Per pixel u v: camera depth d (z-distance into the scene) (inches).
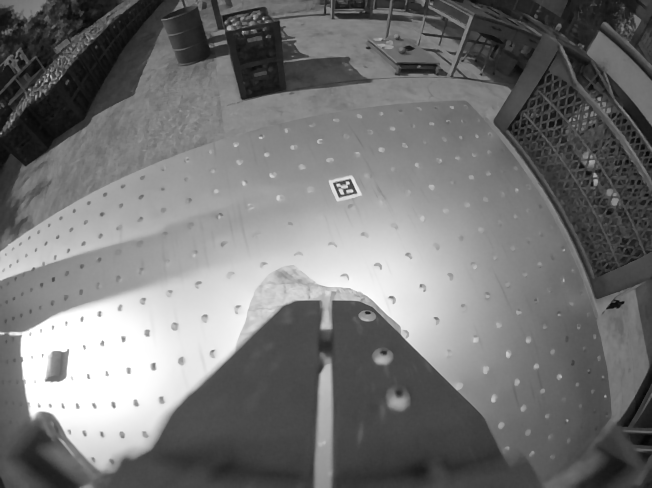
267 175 16.13
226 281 13.48
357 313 3.41
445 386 2.03
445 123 18.36
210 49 84.91
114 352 11.75
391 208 15.09
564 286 12.80
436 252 13.97
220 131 61.56
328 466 9.73
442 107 19.26
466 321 12.39
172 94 71.07
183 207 15.35
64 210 15.83
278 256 14.00
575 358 10.74
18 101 119.52
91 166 60.03
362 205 15.17
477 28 52.74
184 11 65.11
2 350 10.58
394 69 74.14
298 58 76.75
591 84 12.86
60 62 67.50
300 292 12.26
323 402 11.10
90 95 77.72
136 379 11.23
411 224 14.67
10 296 12.66
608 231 15.23
